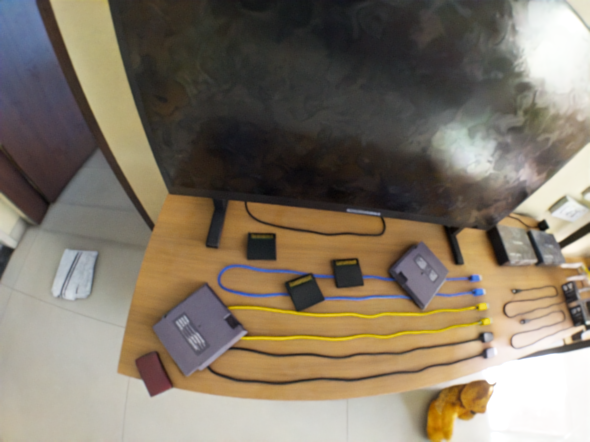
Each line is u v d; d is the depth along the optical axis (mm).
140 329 302
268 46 188
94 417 497
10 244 699
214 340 305
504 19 128
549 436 565
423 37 166
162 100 232
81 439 431
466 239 511
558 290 470
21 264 705
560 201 559
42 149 767
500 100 204
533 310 416
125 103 368
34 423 386
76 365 580
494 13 126
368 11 154
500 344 364
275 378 302
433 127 256
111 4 127
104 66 292
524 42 138
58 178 923
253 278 385
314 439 620
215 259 392
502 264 469
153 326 296
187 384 273
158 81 210
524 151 260
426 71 196
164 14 149
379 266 434
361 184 357
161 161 318
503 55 158
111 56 280
